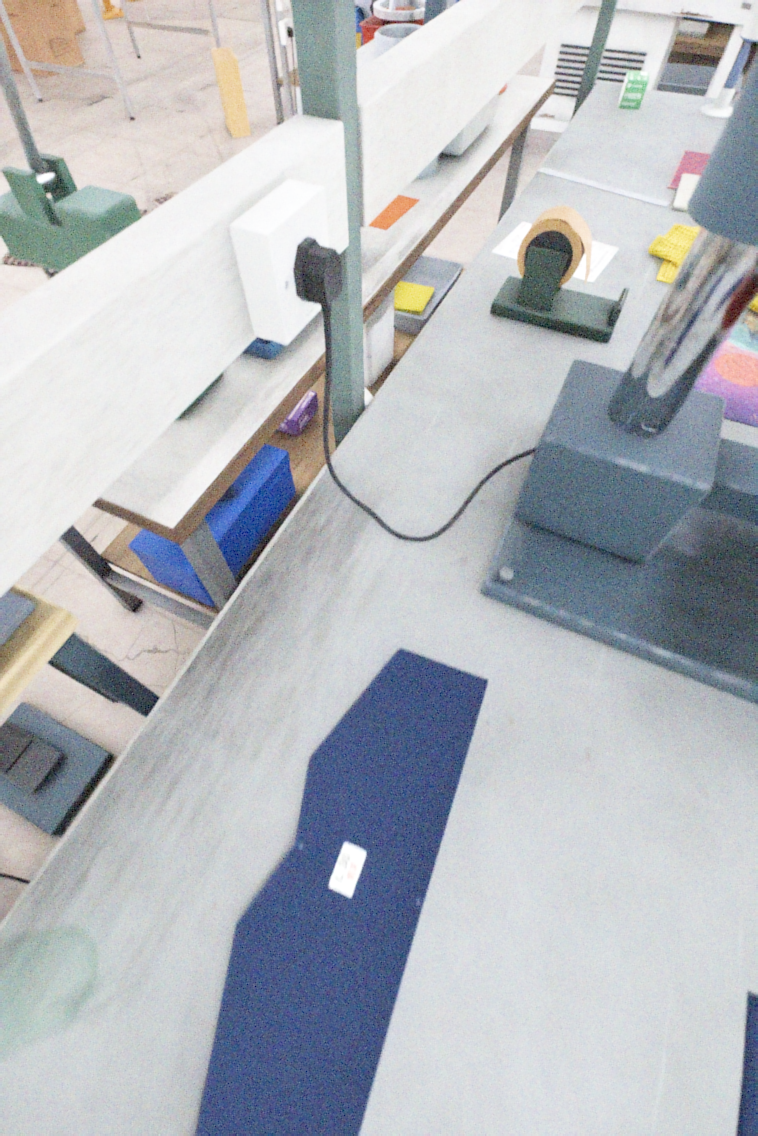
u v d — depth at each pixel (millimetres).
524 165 2912
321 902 392
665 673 504
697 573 531
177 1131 340
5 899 1041
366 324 1363
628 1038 361
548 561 541
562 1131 338
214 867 420
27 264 2377
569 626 520
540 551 548
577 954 386
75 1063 359
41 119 3384
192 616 1160
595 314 797
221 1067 344
